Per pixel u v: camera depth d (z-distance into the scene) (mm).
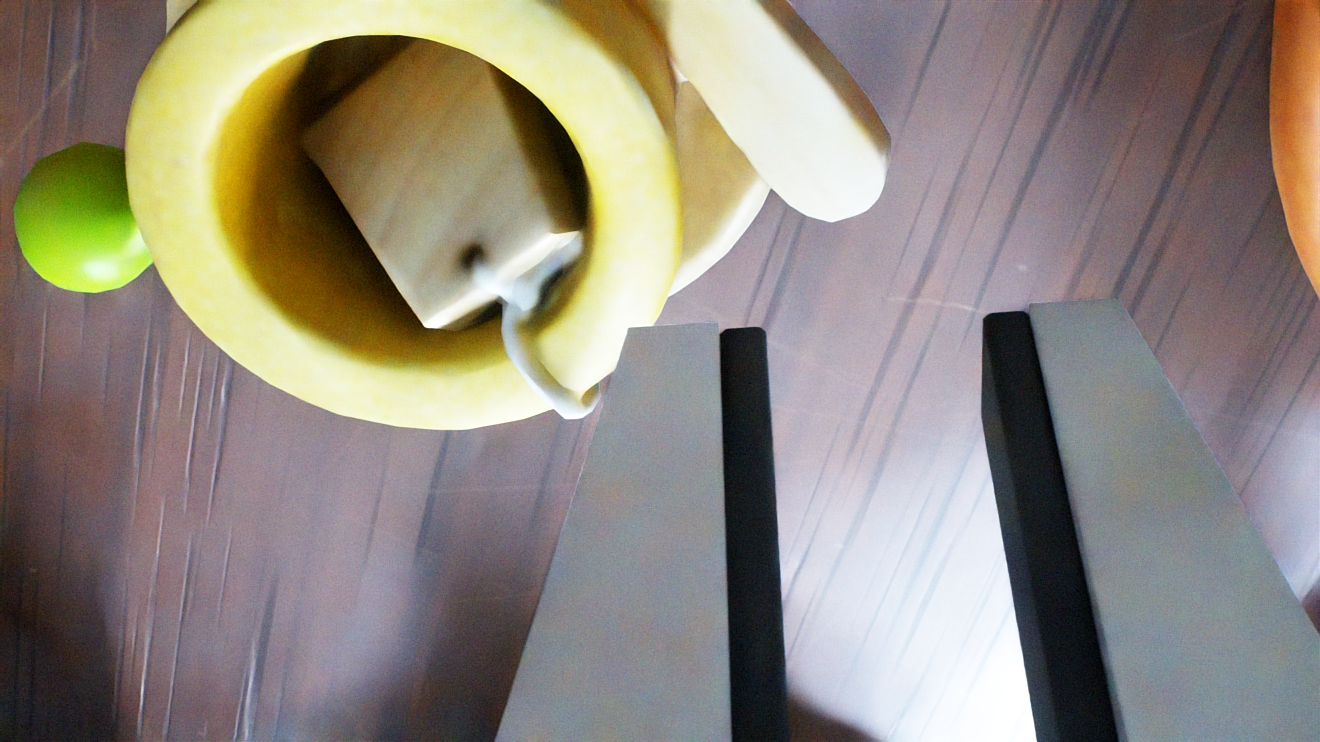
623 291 201
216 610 289
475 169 203
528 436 263
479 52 188
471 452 266
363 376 211
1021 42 222
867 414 255
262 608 287
